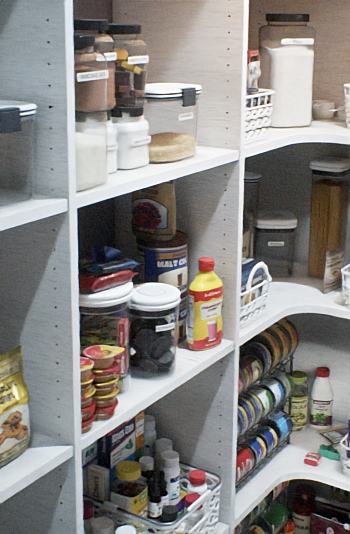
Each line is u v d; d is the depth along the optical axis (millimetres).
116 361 1705
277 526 2591
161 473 2120
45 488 1663
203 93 1995
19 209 1407
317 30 2536
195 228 2082
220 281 2029
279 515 2611
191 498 2121
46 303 1562
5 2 1472
